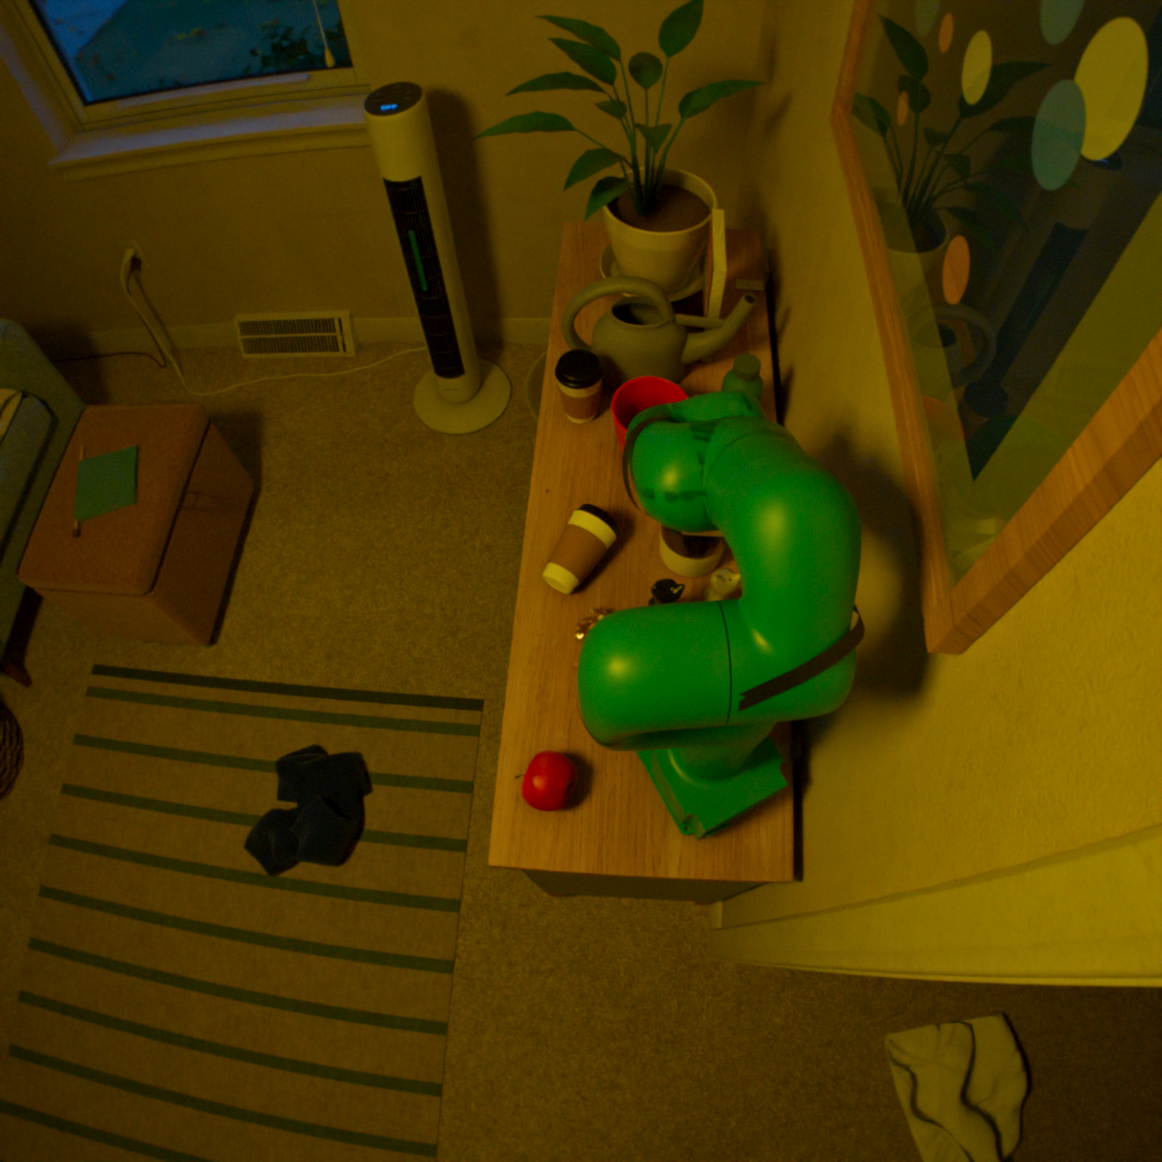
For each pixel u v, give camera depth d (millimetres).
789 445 491
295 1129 1366
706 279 1110
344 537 1980
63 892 1581
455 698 1778
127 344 2297
